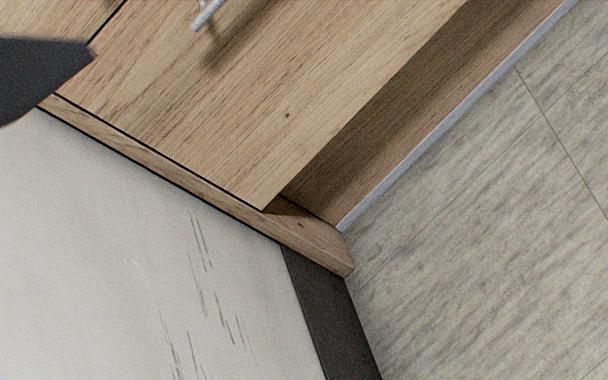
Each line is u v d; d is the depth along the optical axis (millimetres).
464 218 1614
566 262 1477
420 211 1673
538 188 1551
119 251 1390
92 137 1521
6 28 1410
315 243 1680
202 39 1470
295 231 1663
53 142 1451
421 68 1640
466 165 1649
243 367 1403
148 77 1483
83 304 1278
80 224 1374
